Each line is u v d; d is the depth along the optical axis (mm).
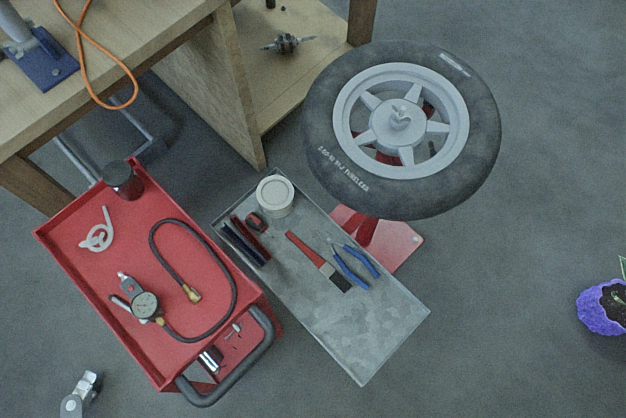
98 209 1007
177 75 1778
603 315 1508
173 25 1003
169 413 1546
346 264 1099
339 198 946
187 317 917
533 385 1554
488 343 1605
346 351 1027
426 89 1026
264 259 1107
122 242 978
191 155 1900
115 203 1011
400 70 1027
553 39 2073
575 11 2126
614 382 1556
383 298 1067
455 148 950
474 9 2146
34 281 1720
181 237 979
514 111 1943
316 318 1054
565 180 1823
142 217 998
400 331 1040
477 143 939
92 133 1948
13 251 1765
